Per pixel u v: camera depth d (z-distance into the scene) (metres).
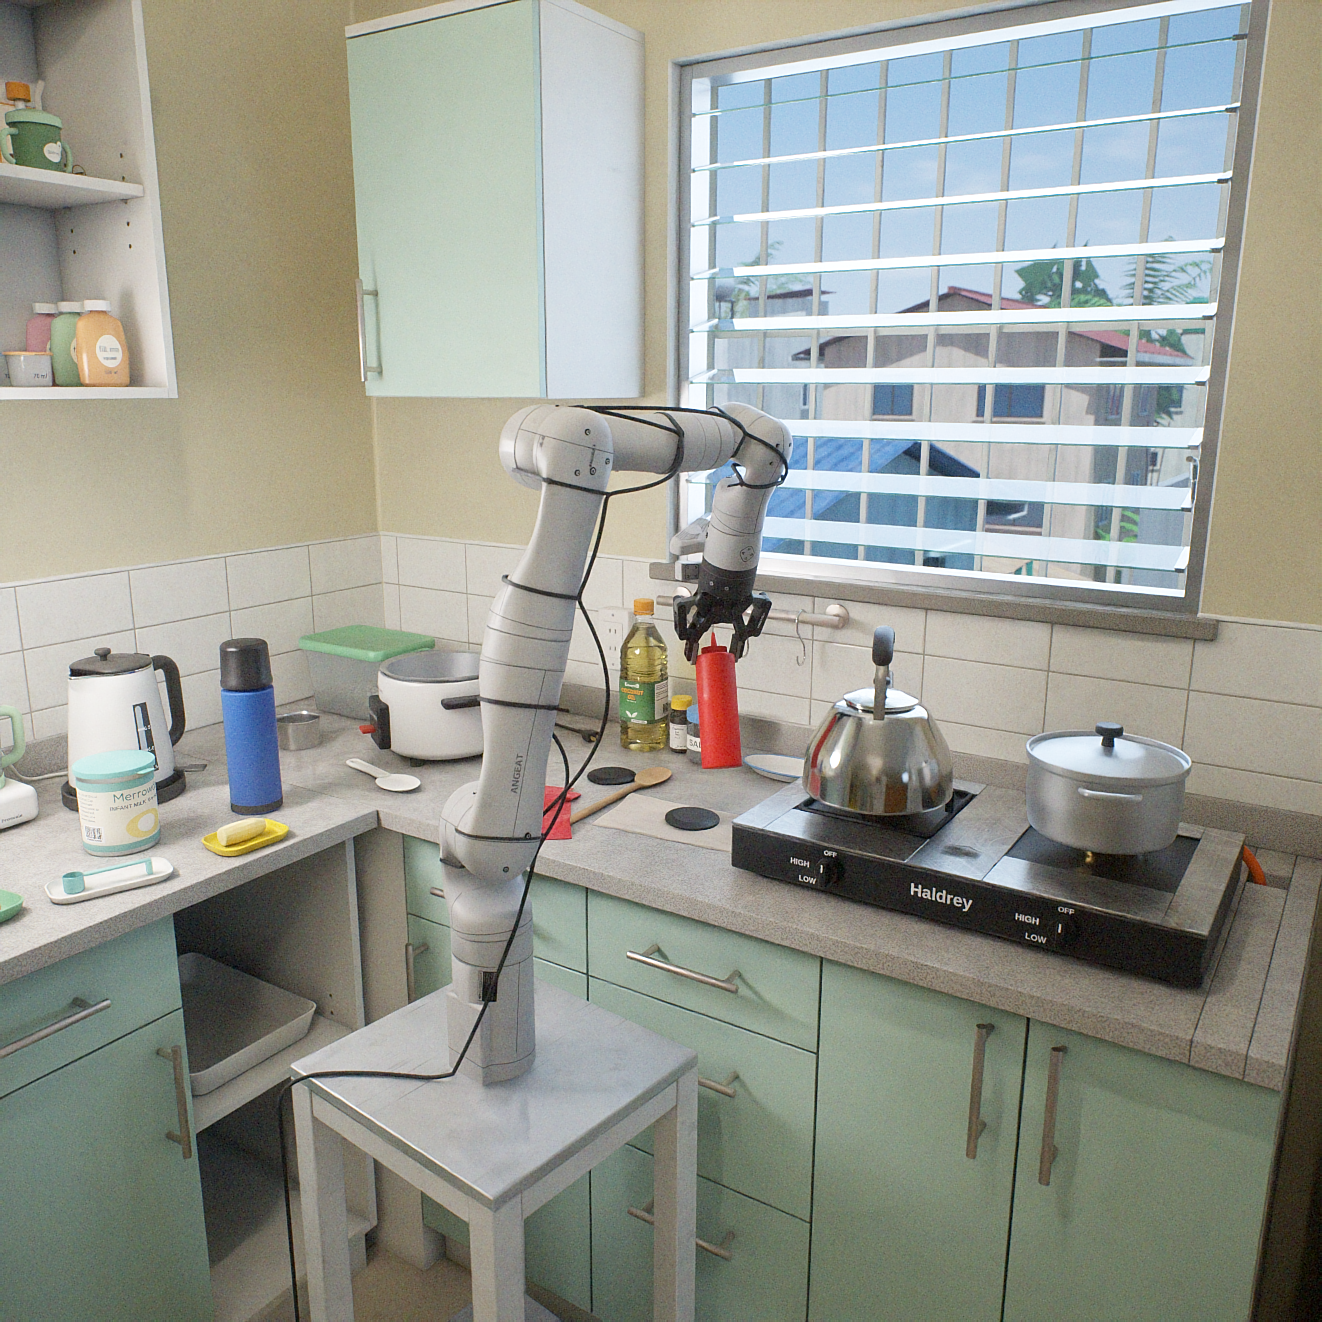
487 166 1.781
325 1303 1.358
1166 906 1.266
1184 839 1.464
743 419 1.385
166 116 1.959
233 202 2.089
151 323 1.733
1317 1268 1.709
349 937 1.836
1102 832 1.303
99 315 1.686
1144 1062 1.221
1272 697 1.590
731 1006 1.512
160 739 1.790
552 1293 1.895
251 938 1.988
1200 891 1.304
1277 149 1.464
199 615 2.140
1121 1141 1.252
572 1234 1.769
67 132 1.755
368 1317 1.902
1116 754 1.335
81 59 1.702
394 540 2.475
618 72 1.870
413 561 2.456
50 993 1.392
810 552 2.200
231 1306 1.777
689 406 2.047
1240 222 1.528
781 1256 1.548
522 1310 1.154
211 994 1.978
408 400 2.375
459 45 1.765
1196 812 1.662
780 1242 1.544
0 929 1.370
